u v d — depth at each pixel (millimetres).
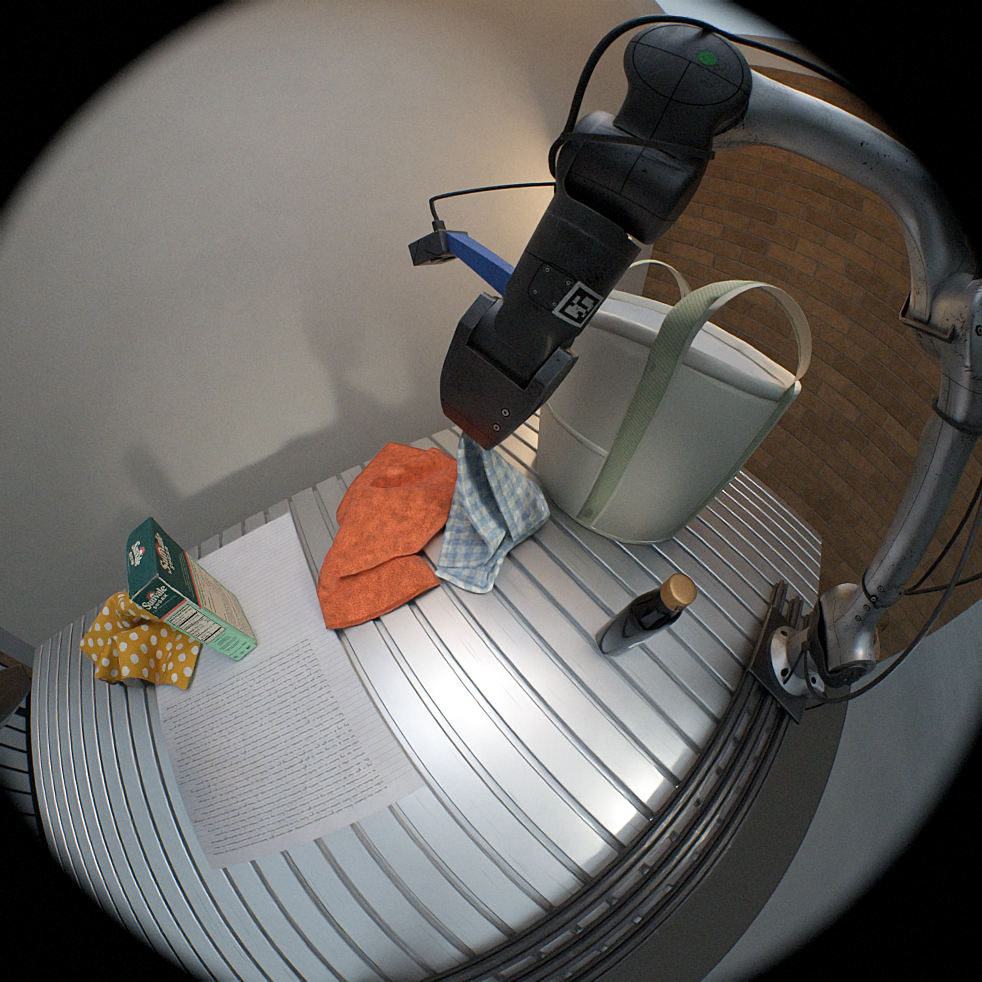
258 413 598
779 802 424
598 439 313
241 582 329
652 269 1085
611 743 228
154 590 149
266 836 129
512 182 543
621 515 360
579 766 214
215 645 221
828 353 597
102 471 354
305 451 753
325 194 368
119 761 109
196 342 401
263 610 308
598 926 76
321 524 409
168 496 522
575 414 325
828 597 195
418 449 526
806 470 864
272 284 438
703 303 159
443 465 498
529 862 145
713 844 116
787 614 305
